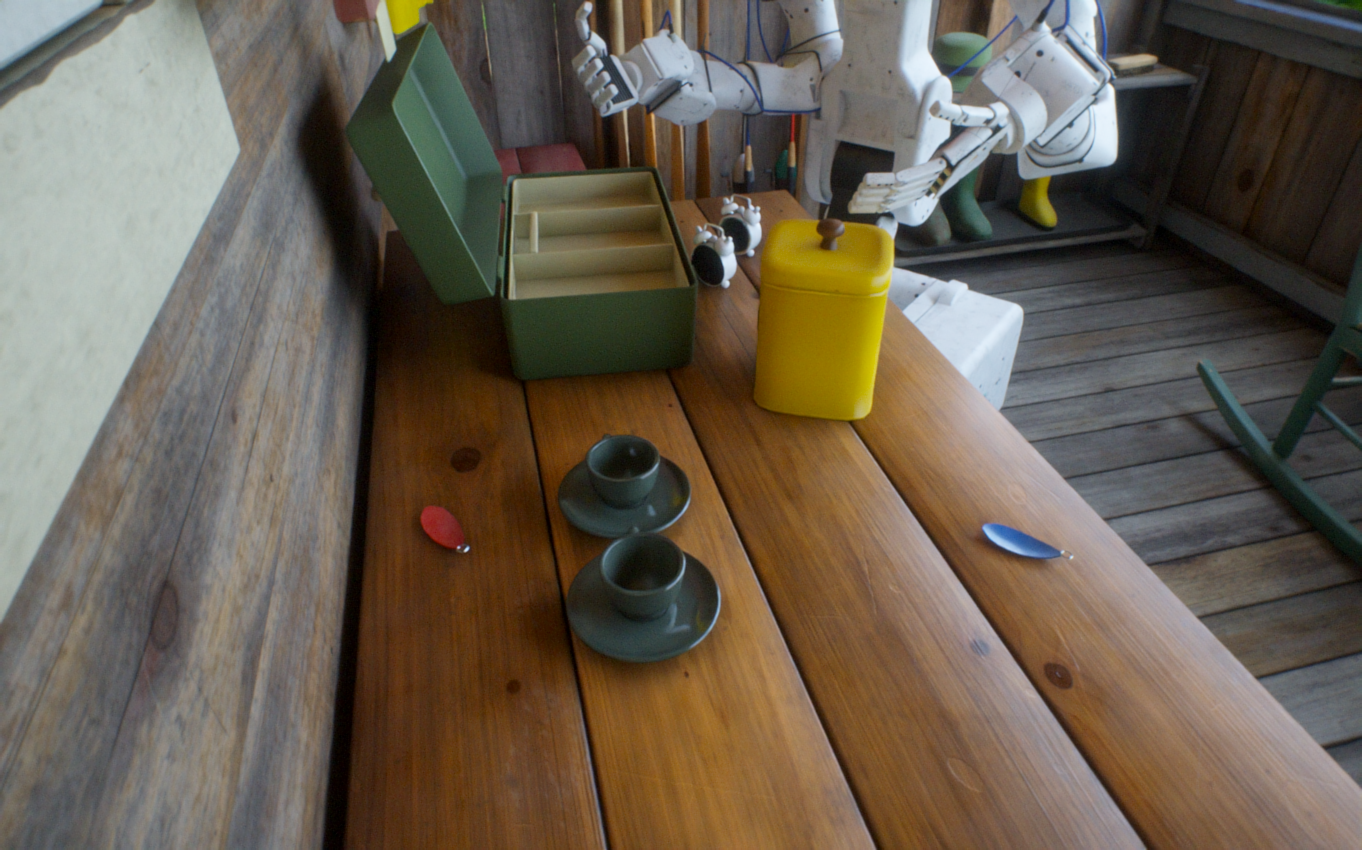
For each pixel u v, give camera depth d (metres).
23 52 0.273
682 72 1.345
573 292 0.977
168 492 0.390
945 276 2.754
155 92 0.368
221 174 0.448
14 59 0.268
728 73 1.448
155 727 0.339
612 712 0.599
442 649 0.645
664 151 2.693
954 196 2.787
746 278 1.143
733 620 0.665
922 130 1.418
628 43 2.419
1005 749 0.573
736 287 1.122
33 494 0.230
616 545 0.657
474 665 0.632
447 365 0.971
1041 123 0.904
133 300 0.314
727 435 0.860
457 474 0.813
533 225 1.046
